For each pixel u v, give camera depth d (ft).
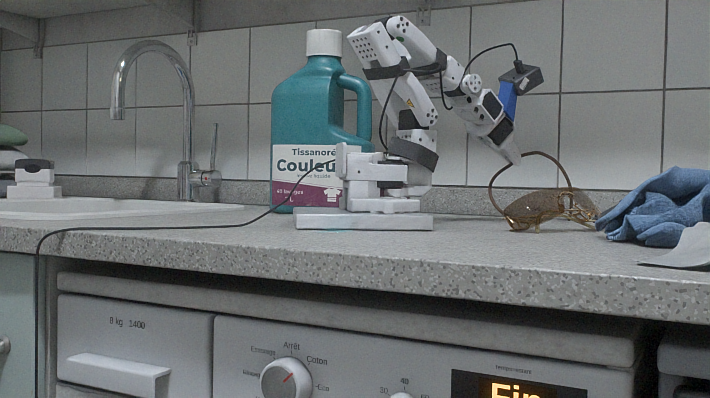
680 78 3.349
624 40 3.461
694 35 3.318
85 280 2.471
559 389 1.708
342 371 1.990
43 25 5.424
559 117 3.625
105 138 5.120
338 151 2.854
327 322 2.018
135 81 4.973
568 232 2.740
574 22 3.570
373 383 1.945
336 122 3.603
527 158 3.695
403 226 2.624
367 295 2.168
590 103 3.541
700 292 1.471
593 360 1.680
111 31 5.106
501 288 1.668
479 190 3.795
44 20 5.434
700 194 2.273
